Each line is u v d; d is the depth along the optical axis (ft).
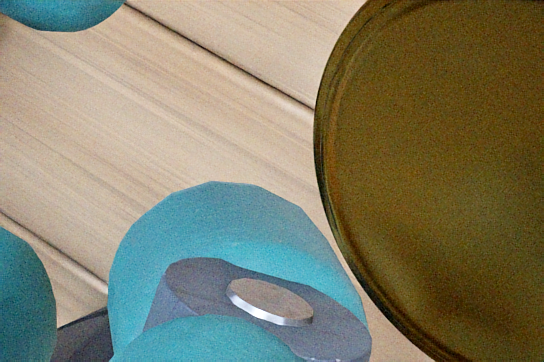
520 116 0.750
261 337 0.296
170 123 1.190
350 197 0.846
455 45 0.758
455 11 0.749
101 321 1.192
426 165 0.801
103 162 1.263
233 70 1.129
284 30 1.073
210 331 0.291
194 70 1.148
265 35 1.087
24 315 0.427
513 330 0.808
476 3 0.739
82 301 1.362
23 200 1.357
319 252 0.357
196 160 1.188
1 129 1.335
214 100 1.148
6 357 0.425
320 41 1.055
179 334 0.290
